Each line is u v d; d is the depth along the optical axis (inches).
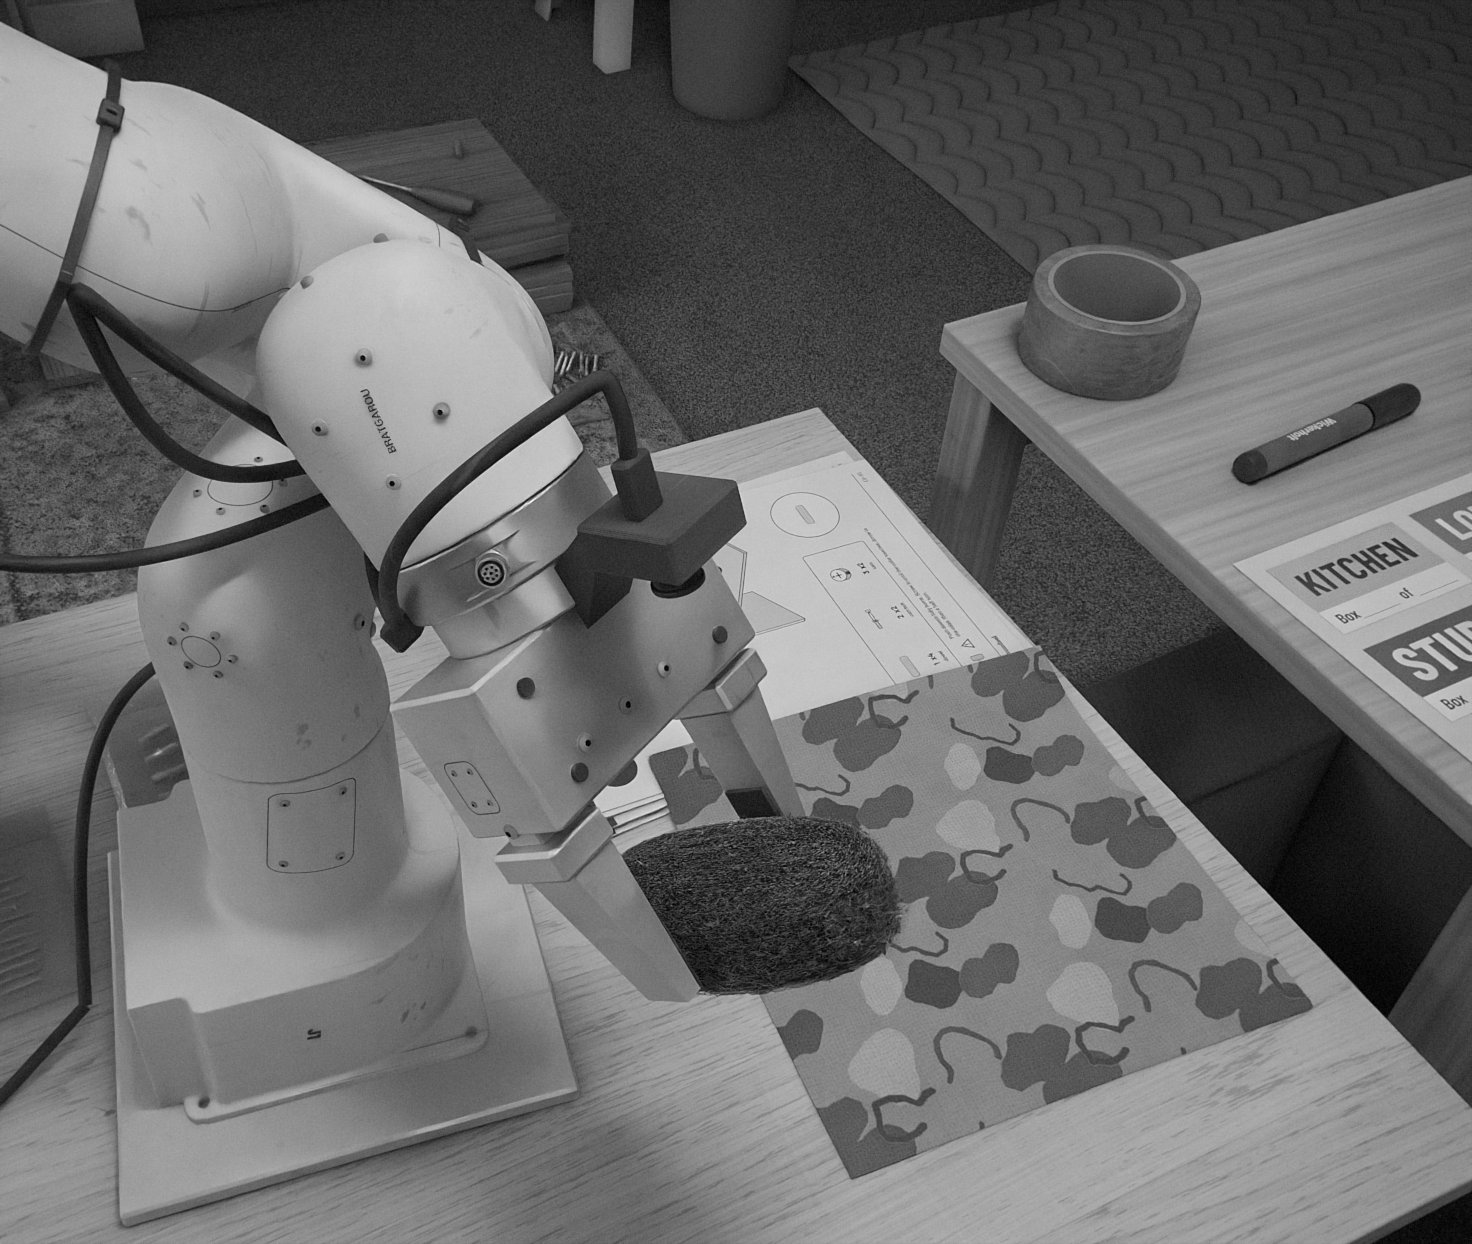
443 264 18.46
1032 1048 28.86
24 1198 26.25
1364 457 36.74
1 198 17.37
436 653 35.40
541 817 18.91
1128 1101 28.28
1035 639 73.09
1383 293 41.76
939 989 29.63
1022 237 98.81
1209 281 41.96
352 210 20.63
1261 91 113.70
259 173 19.70
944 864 31.73
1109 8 122.74
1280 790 56.49
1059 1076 28.49
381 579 18.18
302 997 25.41
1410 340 40.23
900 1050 28.68
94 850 31.15
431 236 20.76
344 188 20.65
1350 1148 27.94
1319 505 35.42
